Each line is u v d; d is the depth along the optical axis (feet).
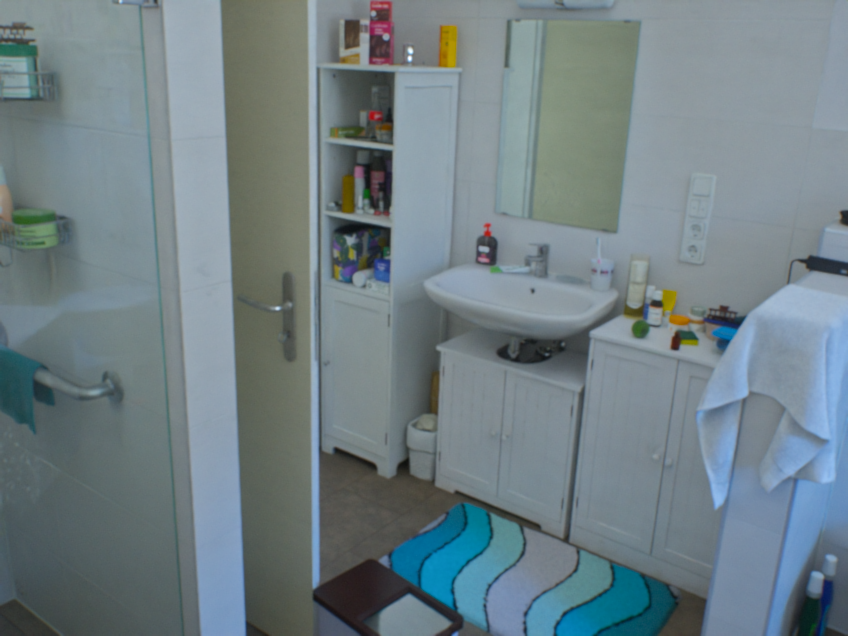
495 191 10.211
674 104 8.611
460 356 9.859
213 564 6.114
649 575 8.977
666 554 8.783
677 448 8.418
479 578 8.725
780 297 6.415
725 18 8.110
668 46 8.511
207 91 5.152
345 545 9.327
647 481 8.736
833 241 7.420
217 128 5.276
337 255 10.543
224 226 5.498
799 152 7.979
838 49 7.603
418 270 10.356
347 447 11.172
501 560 9.044
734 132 8.306
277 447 7.087
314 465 6.895
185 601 6.200
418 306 10.528
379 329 10.289
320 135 10.140
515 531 9.624
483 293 9.991
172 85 4.941
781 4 7.778
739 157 8.332
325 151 10.206
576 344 10.004
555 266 9.934
